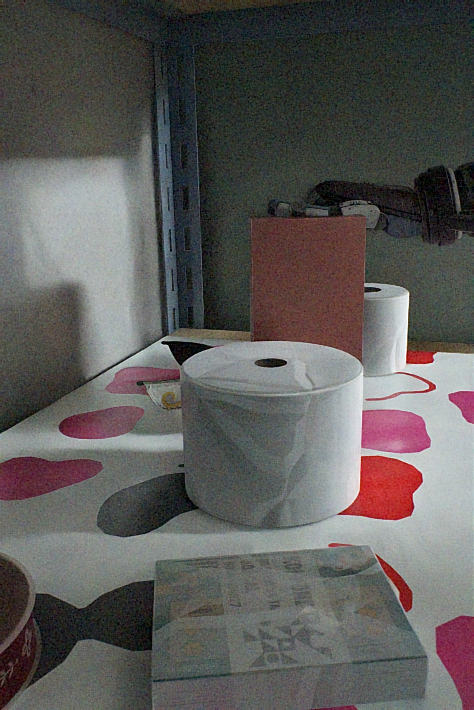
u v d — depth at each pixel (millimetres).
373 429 510
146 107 755
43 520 388
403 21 687
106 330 699
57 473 448
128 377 653
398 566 336
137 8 695
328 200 541
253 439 357
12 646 254
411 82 727
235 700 243
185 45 763
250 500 368
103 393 607
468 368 656
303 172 789
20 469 456
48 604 313
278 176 799
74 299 636
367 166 765
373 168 763
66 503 407
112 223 697
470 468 441
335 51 743
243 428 357
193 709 242
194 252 830
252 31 736
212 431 368
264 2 706
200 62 792
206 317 878
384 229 551
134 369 678
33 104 557
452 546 352
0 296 532
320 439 362
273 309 478
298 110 772
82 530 376
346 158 770
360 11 697
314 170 784
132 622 299
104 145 672
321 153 777
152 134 774
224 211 832
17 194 544
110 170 686
